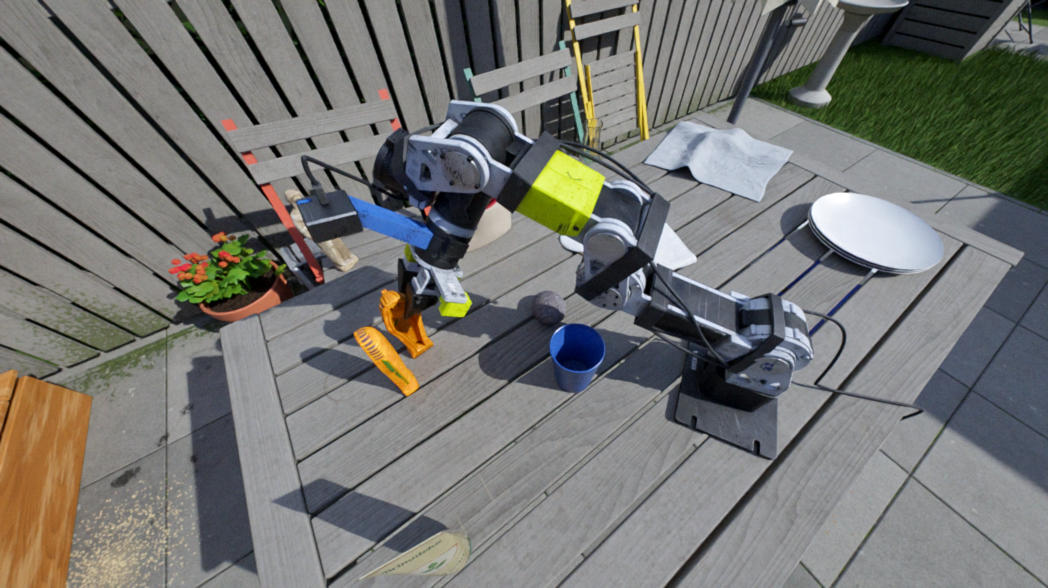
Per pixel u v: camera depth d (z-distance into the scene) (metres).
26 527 0.918
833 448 0.439
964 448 1.117
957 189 1.961
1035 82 2.686
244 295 1.276
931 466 1.086
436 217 0.368
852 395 0.478
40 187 0.955
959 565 0.936
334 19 1.070
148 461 1.122
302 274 1.281
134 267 1.196
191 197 1.157
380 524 0.394
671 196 0.766
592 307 0.580
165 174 1.082
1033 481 1.058
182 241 1.224
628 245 0.302
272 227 1.366
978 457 1.100
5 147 0.878
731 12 2.048
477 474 0.425
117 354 1.367
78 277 1.127
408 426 0.462
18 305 1.090
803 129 2.406
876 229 0.669
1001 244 0.661
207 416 1.210
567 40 1.561
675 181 0.800
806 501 0.404
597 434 0.453
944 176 2.040
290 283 1.585
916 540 0.971
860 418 0.462
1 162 0.890
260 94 1.087
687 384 0.484
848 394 0.479
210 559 0.962
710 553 0.375
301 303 0.592
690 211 0.733
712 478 0.419
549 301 0.545
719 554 0.374
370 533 0.389
